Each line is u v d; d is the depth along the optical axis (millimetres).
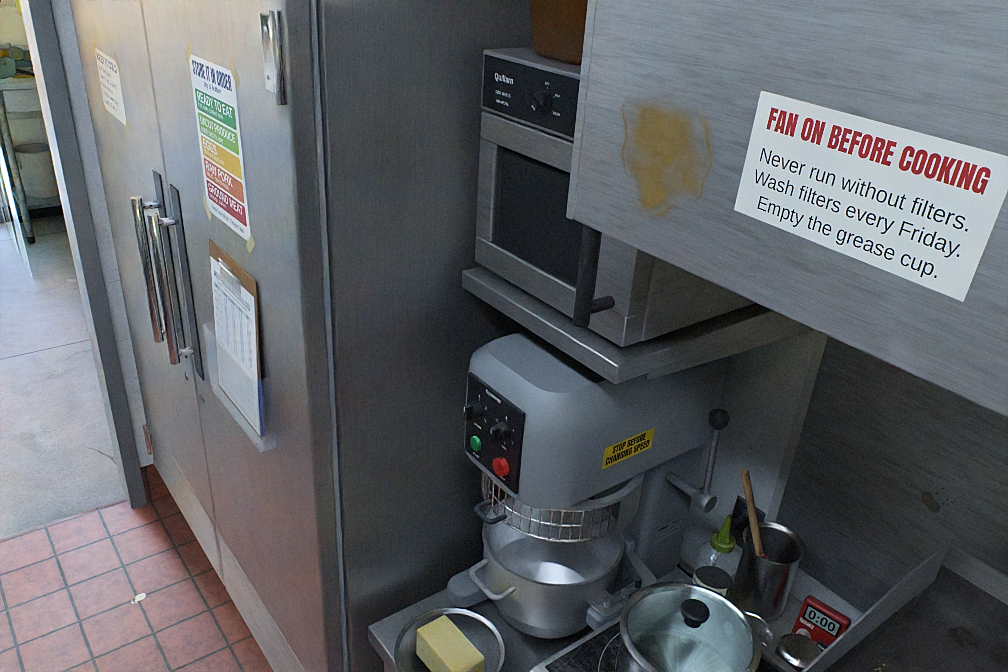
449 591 1557
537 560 1607
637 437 1253
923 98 536
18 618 2227
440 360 1399
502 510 1527
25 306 3890
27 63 4223
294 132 1068
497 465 1217
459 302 1370
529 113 1090
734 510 1633
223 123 1267
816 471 1451
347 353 1270
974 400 558
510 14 1194
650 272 1037
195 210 1513
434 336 1367
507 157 1185
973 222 529
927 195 549
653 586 1211
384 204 1197
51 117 2045
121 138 1859
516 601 1381
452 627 1423
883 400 1310
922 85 535
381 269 1243
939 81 526
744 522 1590
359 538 1460
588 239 972
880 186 574
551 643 1515
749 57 635
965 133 520
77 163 2124
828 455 1422
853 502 1404
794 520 1519
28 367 3397
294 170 1091
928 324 571
